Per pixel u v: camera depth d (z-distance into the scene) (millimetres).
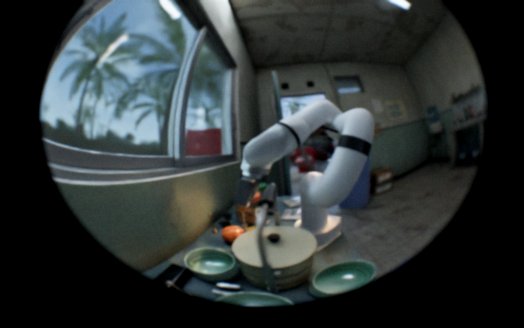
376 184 1319
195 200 375
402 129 1710
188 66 548
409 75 1921
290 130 283
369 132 230
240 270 112
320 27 1474
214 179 556
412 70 1766
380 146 1723
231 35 1115
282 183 1797
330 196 198
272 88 2303
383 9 832
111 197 100
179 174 371
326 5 1061
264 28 1521
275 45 1892
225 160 807
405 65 1950
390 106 1882
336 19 1277
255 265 77
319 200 205
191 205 343
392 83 2001
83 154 93
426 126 1568
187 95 527
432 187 546
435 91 1201
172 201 273
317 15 1249
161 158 365
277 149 279
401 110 1812
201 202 403
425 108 1585
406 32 1065
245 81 1532
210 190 494
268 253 107
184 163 437
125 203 127
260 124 2138
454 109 700
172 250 138
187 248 174
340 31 1502
